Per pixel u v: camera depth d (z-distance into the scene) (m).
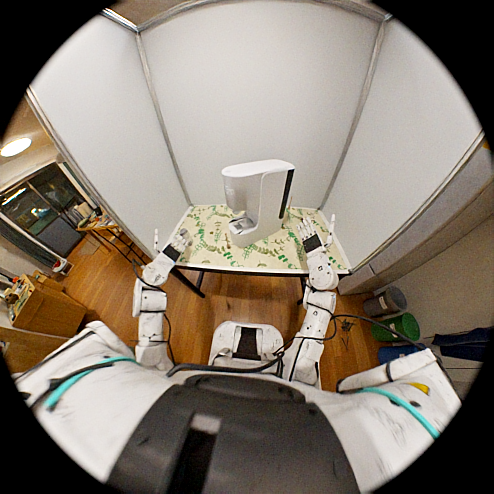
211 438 0.079
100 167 0.248
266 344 0.649
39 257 0.971
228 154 0.622
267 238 0.662
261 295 1.217
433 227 0.291
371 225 0.394
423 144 0.138
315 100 0.358
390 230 0.303
